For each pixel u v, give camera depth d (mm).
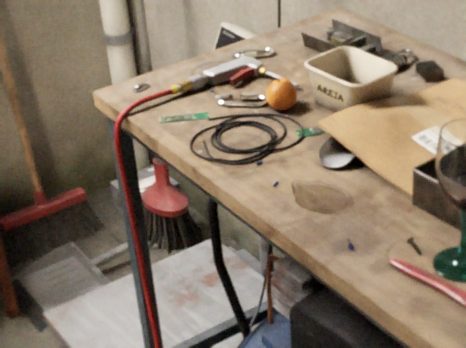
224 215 2768
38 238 2781
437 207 1318
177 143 1554
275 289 1875
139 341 2331
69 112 2886
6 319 2559
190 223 2736
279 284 1846
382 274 1236
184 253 2614
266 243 2475
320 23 1906
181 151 1532
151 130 1596
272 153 1506
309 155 1493
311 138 1535
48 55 2772
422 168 1343
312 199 1391
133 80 1756
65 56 2803
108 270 2705
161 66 2769
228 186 1436
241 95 1653
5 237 2710
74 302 2474
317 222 1342
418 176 1325
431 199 1321
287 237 1320
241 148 1526
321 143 1520
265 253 2492
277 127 1573
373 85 1543
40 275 2703
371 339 1626
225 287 1955
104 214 2941
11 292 2521
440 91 1613
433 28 1768
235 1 2309
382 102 1552
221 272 1945
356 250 1282
